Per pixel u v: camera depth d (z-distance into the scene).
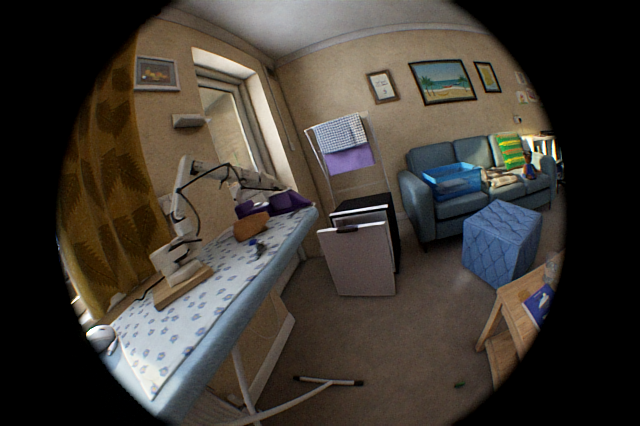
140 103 0.474
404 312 1.003
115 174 0.338
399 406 0.455
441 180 1.225
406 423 0.349
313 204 0.656
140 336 0.166
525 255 0.573
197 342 0.158
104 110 0.263
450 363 0.536
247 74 1.480
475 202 1.121
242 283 0.269
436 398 0.401
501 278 0.682
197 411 0.309
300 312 1.341
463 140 1.490
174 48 0.584
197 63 0.936
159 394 0.076
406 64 1.524
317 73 1.849
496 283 0.729
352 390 0.635
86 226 0.258
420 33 1.260
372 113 1.883
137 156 0.427
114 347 0.125
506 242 0.635
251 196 1.567
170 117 0.646
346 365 0.799
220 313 0.207
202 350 0.147
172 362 0.124
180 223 0.328
